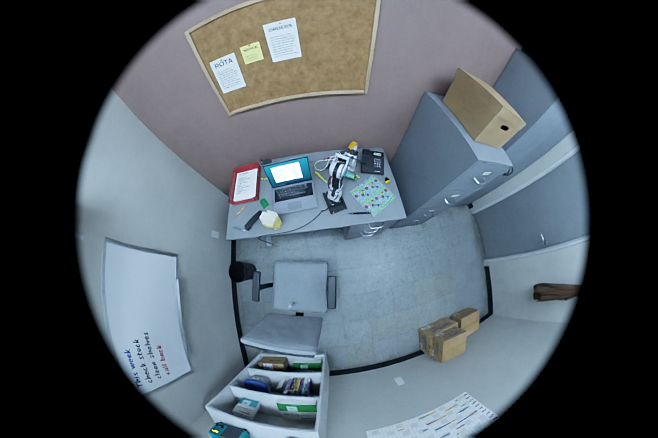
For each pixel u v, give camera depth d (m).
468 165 0.537
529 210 0.806
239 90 0.552
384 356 1.249
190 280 0.870
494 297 1.233
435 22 0.210
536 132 0.300
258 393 0.584
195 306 0.837
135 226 0.441
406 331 1.338
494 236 1.389
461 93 0.459
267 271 1.582
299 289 1.099
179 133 0.637
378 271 1.574
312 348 0.566
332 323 1.402
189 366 0.484
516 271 0.940
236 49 0.330
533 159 0.559
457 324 1.097
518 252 0.973
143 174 0.491
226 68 0.403
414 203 1.124
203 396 0.403
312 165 1.147
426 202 0.964
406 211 1.275
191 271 0.905
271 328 0.713
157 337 0.371
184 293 0.767
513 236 1.064
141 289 0.398
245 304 1.451
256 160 1.161
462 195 0.899
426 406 0.439
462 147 0.544
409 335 1.318
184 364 0.455
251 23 0.231
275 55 0.425
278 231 0.980
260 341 0.566
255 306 1.449
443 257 1.595
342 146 1.172
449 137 0.611
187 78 0.346
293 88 0.631
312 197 1.039
